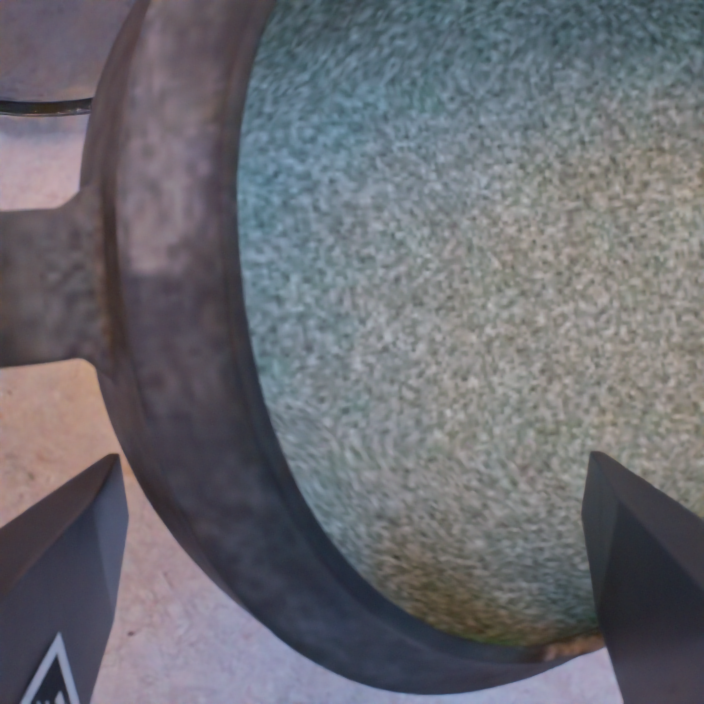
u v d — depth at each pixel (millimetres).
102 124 98
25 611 92
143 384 92
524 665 110
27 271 90
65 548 102
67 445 399
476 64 181
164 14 92
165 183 90
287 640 99
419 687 109
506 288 200
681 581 93
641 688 103
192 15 91
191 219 89
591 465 122
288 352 174
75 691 104
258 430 88
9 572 92
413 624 97
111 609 116
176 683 393
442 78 182
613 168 194
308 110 172
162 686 392
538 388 193
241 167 167
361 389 182
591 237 197
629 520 106
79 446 399
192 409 91
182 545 105
